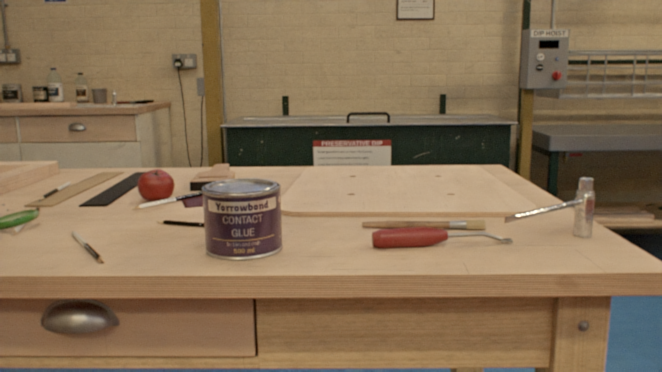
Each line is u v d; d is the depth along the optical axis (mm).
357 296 666
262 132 2952
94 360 756
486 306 732
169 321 739
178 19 3528
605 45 3518
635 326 2416
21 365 760
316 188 1099
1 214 960
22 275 669
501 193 1036
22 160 3130
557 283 659
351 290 665
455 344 743
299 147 2965
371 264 693
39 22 3544
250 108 3631
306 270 675
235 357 752
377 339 743
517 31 3510
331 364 752
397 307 734
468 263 692
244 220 703
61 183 1226
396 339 743
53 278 668
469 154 2958
